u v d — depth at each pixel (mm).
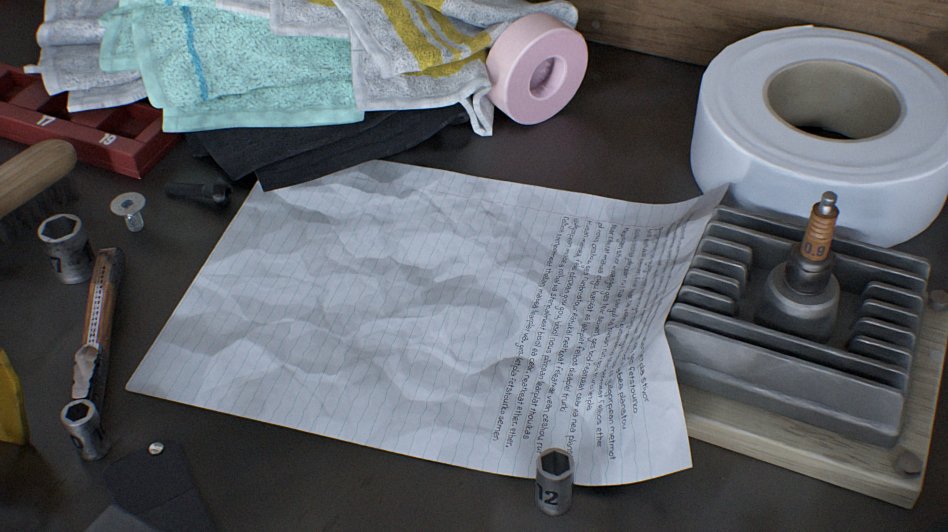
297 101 669
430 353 558
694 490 496
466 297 586
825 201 466
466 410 530
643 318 545
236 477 507
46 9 759
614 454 499
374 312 579
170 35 658
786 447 493
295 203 646
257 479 506
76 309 587
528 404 532
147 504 479
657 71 737
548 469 485
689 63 743
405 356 557
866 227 591
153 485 486
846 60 649
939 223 622
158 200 651
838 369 488
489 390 539
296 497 498
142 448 501
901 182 570
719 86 633
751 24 700
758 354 485
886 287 510
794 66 648
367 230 626
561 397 535
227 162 653
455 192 650
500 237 620
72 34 720
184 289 597
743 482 499
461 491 499
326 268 604
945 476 499
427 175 661
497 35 660
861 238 597
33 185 615
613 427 507
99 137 665
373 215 636
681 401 511
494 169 666
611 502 493
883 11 656
